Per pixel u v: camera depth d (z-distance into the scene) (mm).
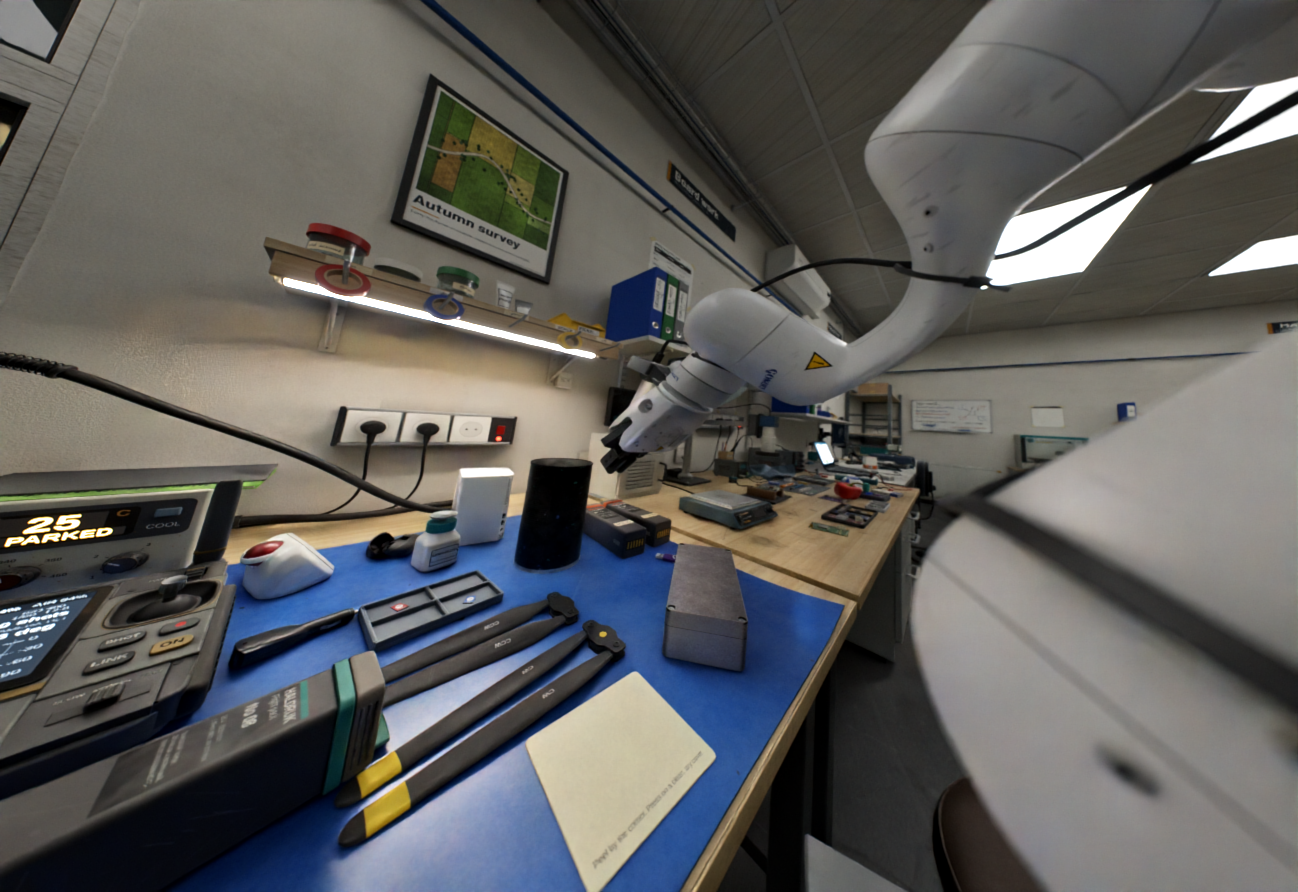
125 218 458
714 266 1644
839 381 203
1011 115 107
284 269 409
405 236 697
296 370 576
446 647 283
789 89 1236
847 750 773
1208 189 1568
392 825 164
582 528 483
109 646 214
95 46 482
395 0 692
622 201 1176
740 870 551
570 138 1015
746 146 1498
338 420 580
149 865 133
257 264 546
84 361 434
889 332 186
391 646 284
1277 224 1765
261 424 545
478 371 801
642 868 154
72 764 172
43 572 309
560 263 980
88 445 435
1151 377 2935
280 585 344
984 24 108
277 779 160
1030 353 3486
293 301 575
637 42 1038
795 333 210
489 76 834
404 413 660
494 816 170
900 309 189
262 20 555
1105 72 96
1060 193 1653
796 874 359
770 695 259
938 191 127
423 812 170
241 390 531
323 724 173
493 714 227
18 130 441
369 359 650
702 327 221
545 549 438
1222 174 1480
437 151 735
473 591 372
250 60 544
